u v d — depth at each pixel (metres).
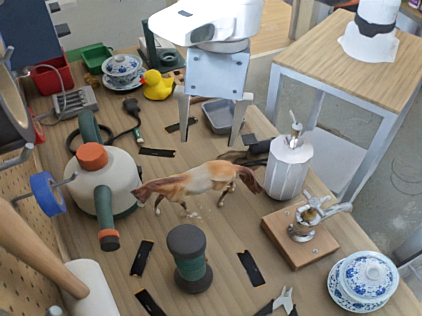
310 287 0.623
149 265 0.659
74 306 0.404
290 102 2.191
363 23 0.996
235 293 0.621
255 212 0.729
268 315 0.593
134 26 1.893
